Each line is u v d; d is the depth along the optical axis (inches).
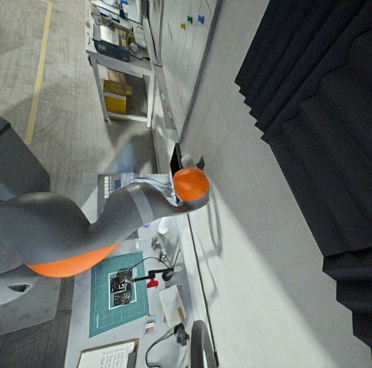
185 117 41.89
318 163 13.22
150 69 72.45
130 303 34.95
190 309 38.76
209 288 36.42
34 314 30.28
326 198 12.32
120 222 17.98
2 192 53.10
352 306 11.69
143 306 35.56
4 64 80.77
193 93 36.55
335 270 12.05
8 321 29.04
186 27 37.87
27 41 91.48
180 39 42.06
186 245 41.50
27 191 58.35
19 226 14.03
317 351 15.32
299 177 14.79
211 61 29.92
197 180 21.89
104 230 17.50
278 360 19.59
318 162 13.25
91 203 40.62
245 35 21.55
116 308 33.79
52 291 32.20
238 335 26.95
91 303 32.76
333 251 12.44
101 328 31.83
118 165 79.68
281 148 16.14
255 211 21.64
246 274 24.11
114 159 80.26
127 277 36.40
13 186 52.99
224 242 29.35
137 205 18.55
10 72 80.12
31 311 30.31
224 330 31.20
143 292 36.63
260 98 17.86
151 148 91.67
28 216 14.13
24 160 54.13
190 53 36.72
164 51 57.87
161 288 38.37
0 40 85.59
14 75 80.20
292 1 14.68
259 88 18.50
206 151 33.89
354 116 10.59
